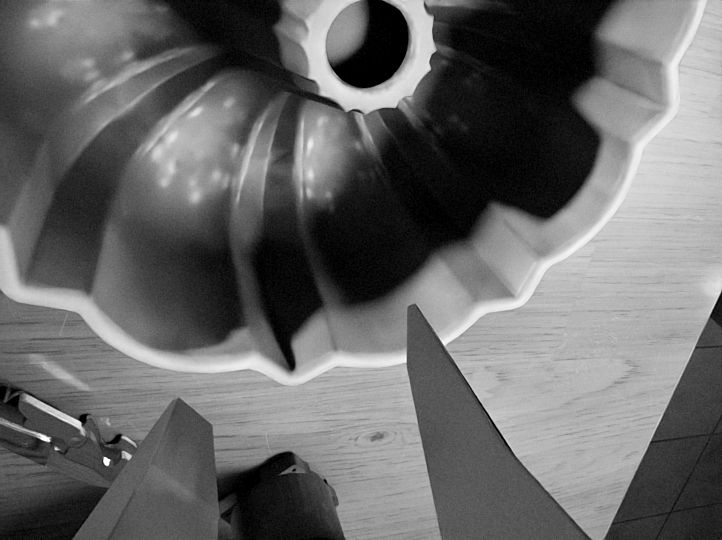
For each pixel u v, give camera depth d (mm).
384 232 330
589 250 431
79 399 344
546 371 472
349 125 319
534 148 322
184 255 284
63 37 256
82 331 327
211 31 264
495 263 305
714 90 406
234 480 411
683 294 489
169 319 251
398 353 280
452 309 289
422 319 111
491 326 431
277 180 319
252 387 382
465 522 75
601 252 436
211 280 278
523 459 511
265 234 317
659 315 490
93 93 263
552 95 312
